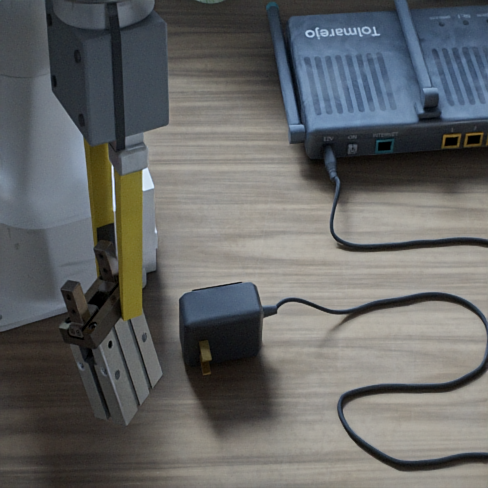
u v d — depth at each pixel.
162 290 0.889
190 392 0.831
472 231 0.940
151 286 0.891
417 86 0.995
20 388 0.828
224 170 0.972
